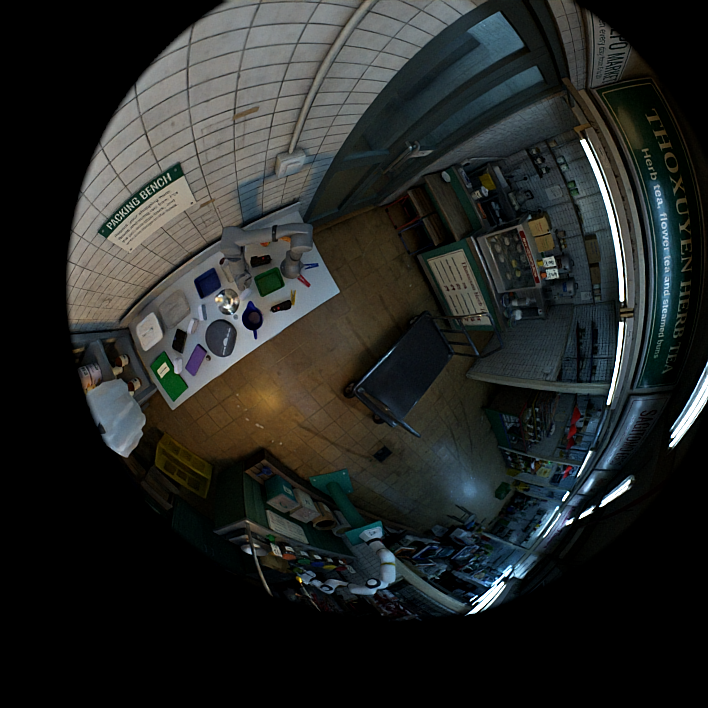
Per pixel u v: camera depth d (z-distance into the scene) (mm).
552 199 2261
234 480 809
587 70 255
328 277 1057
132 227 182
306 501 1031
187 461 612
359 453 1799
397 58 295
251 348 790
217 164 331
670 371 500
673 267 455
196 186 330
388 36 208
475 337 3022
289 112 342
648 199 495
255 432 1272
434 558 1028
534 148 2045
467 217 2004
